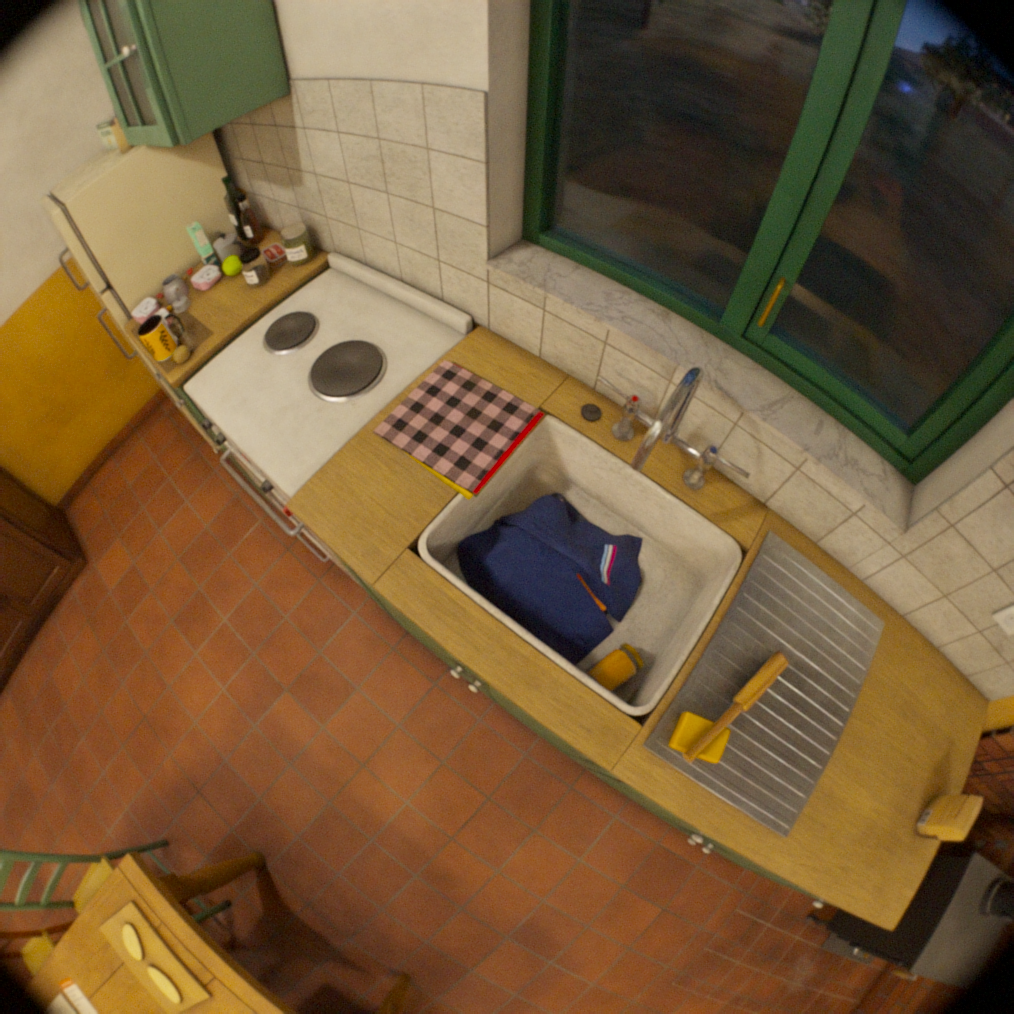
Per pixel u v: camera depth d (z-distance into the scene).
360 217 1.081
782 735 0.721
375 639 1.706
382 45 0.596
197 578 1.792
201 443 2.085
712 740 0.685
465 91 0.613
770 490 0.895
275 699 1.595
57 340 1.456
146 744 1.471
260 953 1.122
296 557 1.839
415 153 0.800
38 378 1.456
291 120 0.890
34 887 1.009
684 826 1.014
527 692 0.786
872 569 0.809
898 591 0.783
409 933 1.223
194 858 1.281
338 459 0.982
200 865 1.271
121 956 0.533
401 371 1.114
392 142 0.804
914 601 0.759
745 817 0.669
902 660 0.772
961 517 0.559
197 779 1.433
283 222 1.328
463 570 1.073
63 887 1.067
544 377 1.072
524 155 0.791
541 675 0.798
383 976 1.128
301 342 1.157
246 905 1.218
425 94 0.657
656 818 1.412
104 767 1.398
